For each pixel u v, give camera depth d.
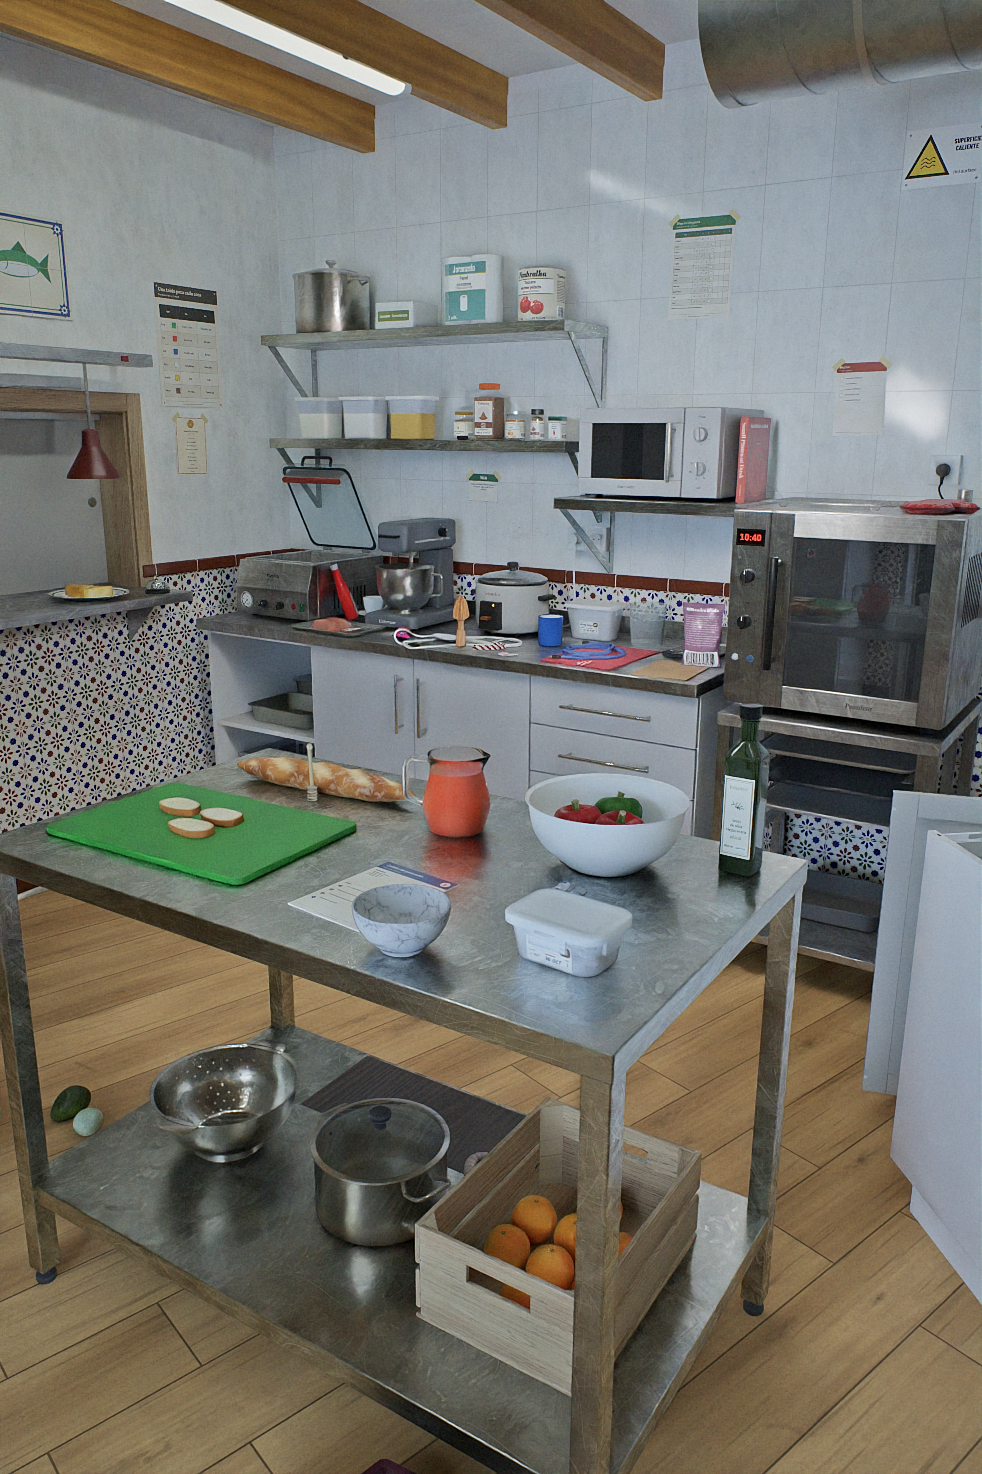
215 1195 1.971
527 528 3.998
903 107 3.056
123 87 3.649
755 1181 1.924
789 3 2.019
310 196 4.191
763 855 1.804
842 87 2.142
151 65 3.158
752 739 1.676
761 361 3.417
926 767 2.810
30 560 3.788
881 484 3.306
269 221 4.269
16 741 3.661
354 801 2.053
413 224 3.976
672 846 1.840
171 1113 2.119
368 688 3.744
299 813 1.949
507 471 3.991
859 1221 2.239
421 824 1.934
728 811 1.703
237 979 3.213
